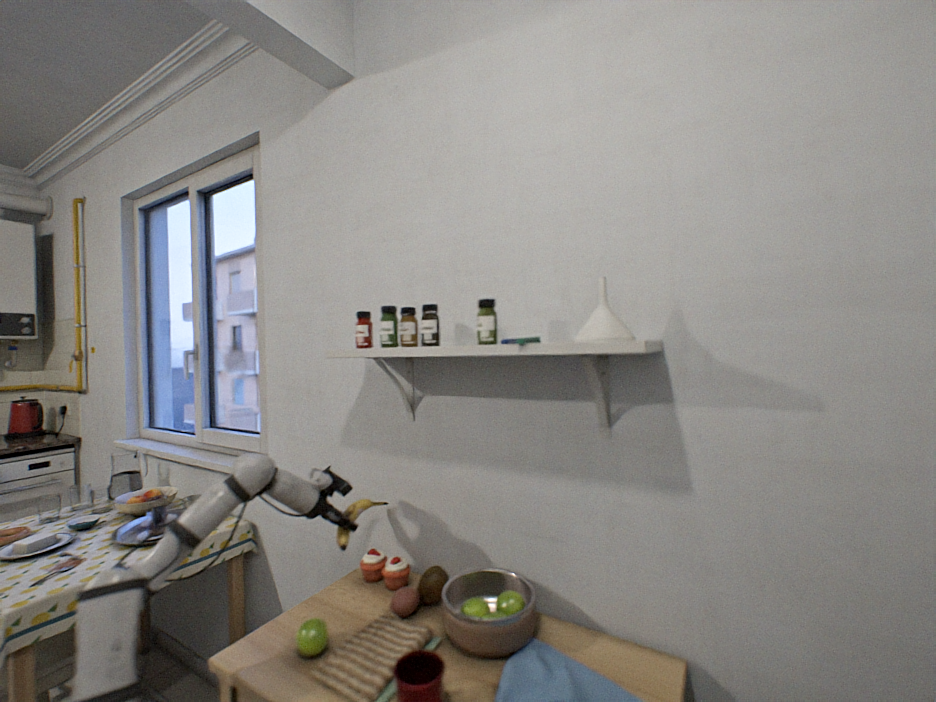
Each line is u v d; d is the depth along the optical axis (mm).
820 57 744
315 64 1269
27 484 2368
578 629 948
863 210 718
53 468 2457
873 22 708
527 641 891
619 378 927
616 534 935
